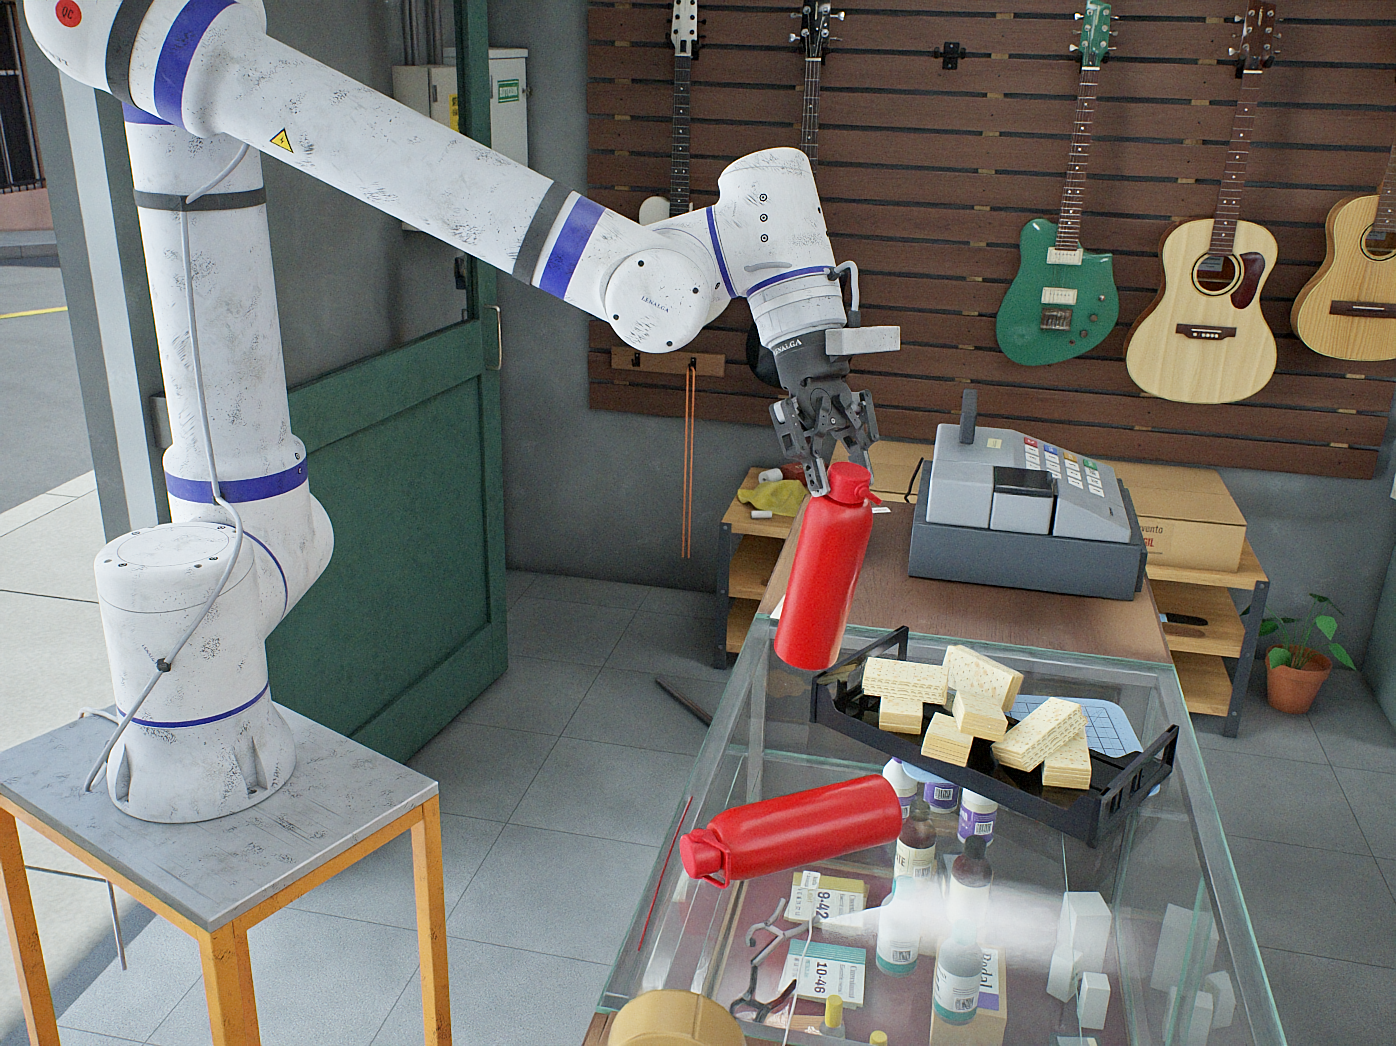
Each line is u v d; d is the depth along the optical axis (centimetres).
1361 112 321.8
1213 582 326.4
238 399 138.9
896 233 357.6
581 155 373.1
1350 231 319.9
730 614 381.9
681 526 410.1
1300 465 356.6
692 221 131.0
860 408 135.5
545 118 371.5
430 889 146.3
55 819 134.5
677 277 115.7
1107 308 341.1
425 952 150.3
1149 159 336.4
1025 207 347.5
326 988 243.1
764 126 356.1
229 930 122.5
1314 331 329.0
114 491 236.6
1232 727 339.4
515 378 404.0
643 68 356.5
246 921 124.2
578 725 336.1
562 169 375.9
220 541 134.1
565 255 116.5
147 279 226.5
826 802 128.7
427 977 151.7
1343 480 359.2
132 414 229.5
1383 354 327.2
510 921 262.4
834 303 129.7
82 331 225.4
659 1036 91.2
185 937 255.4
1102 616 189.2
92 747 147.6
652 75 356.6
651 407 393.2
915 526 196.9
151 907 126.9
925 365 369.5
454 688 333.1
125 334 223.7
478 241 117.3
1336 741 340.4
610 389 394.1
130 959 249.2
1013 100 338.4
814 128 340.3
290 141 114.8
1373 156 324.8
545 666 366.3
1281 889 280.3
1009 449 209.3
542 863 280.7
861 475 128.7
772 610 187.7
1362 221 318.6
